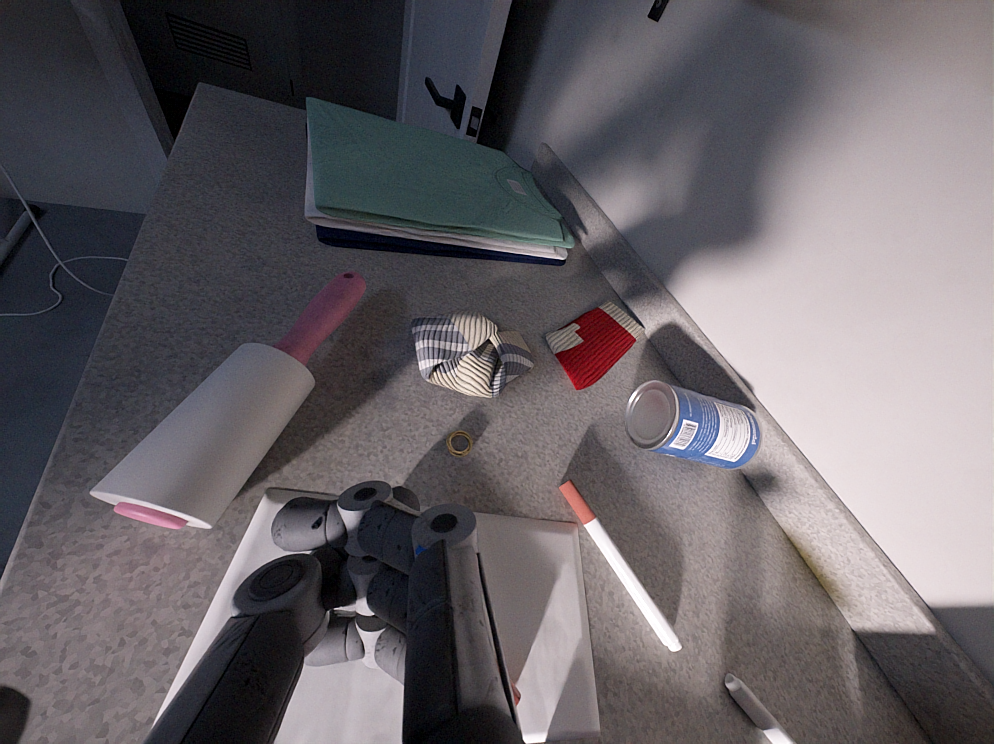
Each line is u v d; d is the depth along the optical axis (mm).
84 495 173
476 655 74
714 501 333
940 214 252
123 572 162
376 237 365
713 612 262
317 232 339
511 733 60
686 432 291
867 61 280
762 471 356
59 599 150
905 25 260
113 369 212
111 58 984
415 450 252
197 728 80
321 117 420
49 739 129
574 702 195
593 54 553
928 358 262
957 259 247
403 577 127
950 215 248
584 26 566
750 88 356
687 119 420
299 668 106
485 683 68
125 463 151
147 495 145
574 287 486
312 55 1936
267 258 310
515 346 314
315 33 1869
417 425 265
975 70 234
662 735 202
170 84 1851
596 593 238
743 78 362
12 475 774
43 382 898
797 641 273
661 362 451
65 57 964
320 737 153
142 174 1236
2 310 962
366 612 133
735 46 366
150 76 1804
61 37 934
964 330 246
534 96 711
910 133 262
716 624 257
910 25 258
